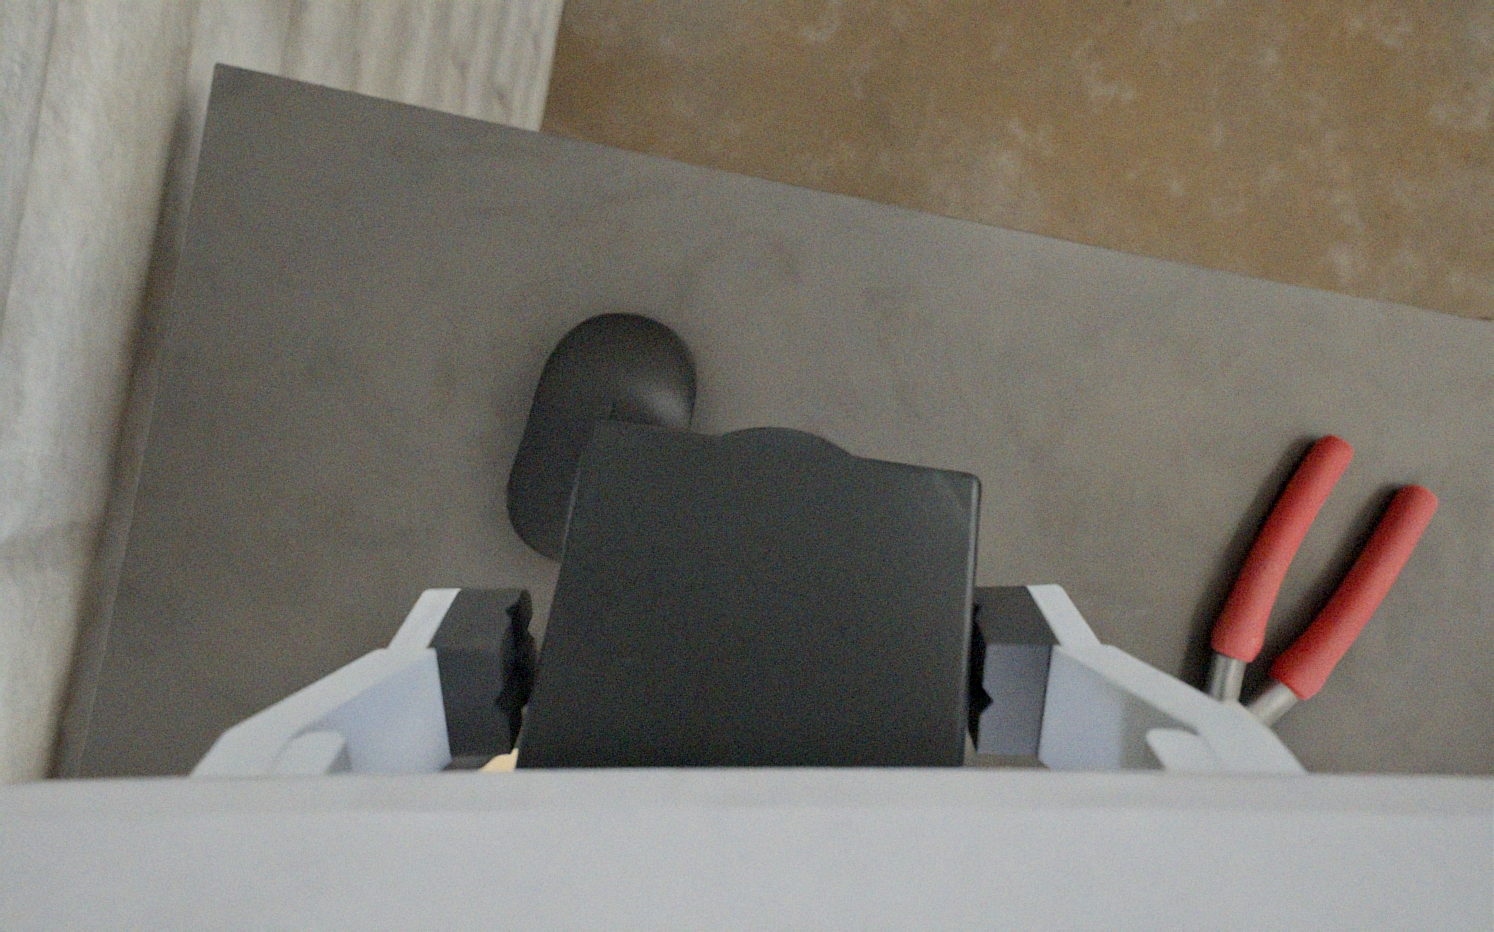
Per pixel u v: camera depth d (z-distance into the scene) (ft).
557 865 0.232
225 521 1.166
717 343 1.195
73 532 1.354
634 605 0.382
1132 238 4.070
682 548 0.390
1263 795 0.255
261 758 0.307
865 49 3.983
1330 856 0.234
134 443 1.449
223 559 1.167
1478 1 4.126
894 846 0.236
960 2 4.001
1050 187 4.044
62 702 1.403
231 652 1.171
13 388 1.170
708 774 0.265
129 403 1.424
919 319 1.209
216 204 1.156
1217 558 1.240
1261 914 0.218
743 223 1.193
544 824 0.244
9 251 1.122
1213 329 1.231
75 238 1.206
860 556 0.388
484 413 1.181
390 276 1.170
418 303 1.172
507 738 0.391
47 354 1.196
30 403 1.189
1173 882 0.226
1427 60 4.121
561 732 0.366
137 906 0.225
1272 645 1.247
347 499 1.174
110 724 1.165
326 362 1.168
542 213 1.178
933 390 1.213
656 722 0.367
